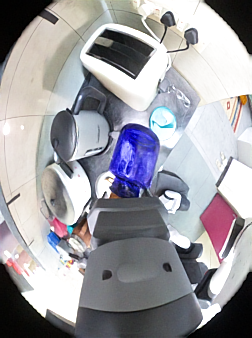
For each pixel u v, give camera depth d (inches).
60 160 9.77
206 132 40.29
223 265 2.95
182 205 37.51
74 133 7.85
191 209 52.01
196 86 11.17
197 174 46.50
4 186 4.71
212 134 39.59
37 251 20.61
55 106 11.86
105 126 13.56
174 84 12.38
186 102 12.73
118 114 15.10
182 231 57.16
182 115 13.42
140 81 7.02
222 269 2.77
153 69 6.54
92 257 1.97
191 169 46.58
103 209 4.41
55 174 11.75
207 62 5.49
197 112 39.05
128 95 8.77
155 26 6.11
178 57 9.05
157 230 3.23
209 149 41.92
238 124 31.51
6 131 3.80
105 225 3.53
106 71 7.15
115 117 15.29
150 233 3.04
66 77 10.36
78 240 15.56
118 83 7.49
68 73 10.17
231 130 34.86
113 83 8.01
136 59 6.46
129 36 5.80
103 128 12.96
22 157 8.59
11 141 5.29
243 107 25.51
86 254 28.08
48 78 7.36
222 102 32.63
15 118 4.88
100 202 4.87
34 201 15.26
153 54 6.07
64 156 8.49
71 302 14.36
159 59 6.15
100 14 5.15
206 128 39.79
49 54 4.91
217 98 8.44
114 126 15.66
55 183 11.96
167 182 43.65
